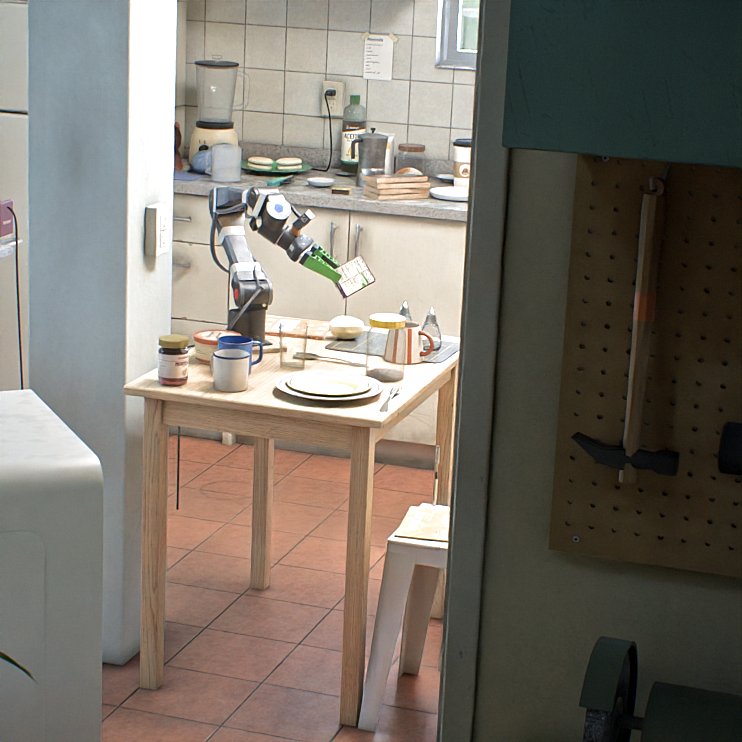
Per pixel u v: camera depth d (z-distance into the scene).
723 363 1.978
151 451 4.175
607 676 1.887
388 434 5.986
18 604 3.131
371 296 5.894
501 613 2.124
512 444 2.073
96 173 4.157
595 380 2.003
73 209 4.196
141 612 4.281
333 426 4.035
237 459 6.049
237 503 5.626
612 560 2.068
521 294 2.029
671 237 1.941
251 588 4.962
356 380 4.171
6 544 3.095
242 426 4.103
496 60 1.965
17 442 3.226
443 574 4.781
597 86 1.659
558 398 2.044
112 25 4.062
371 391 4.100
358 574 4.086
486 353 2.045
